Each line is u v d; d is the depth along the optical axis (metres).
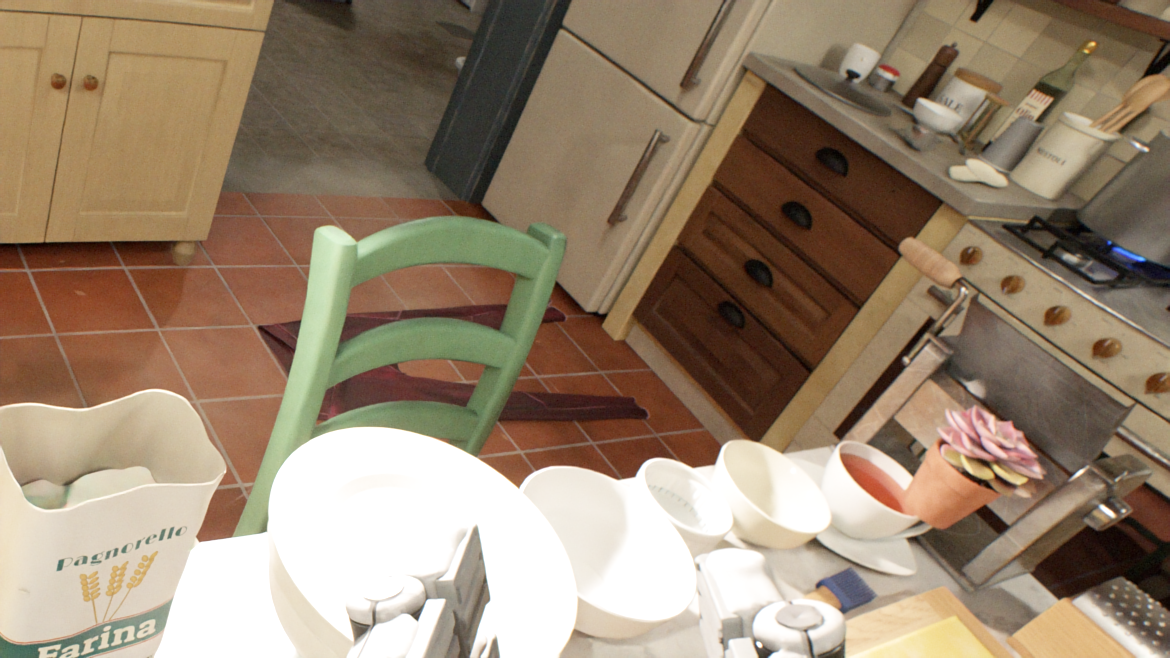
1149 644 0.711
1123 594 0.740
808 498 0.815
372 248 1.032
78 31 1.958
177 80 2.120
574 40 2.681
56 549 0.457
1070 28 2.023
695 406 2.592
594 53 2.622
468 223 1.093
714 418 2.536
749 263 2.312
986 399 0.845
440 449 0.643
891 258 1.977
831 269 2.117
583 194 2.736
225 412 2.155
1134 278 1.742
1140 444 1.538
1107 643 0.725
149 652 0.575
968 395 0.852
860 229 2.037
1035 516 0.790
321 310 1.046
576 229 2.780
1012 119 2.055
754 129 2.260
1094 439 0.734
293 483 0.590
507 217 3.047
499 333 1.214
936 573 0.849
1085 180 2.026
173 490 0.472
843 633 0.141
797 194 2.175
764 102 2.221
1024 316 1.731
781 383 2.280
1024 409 0.798
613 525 0.740
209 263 2.585
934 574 0.847
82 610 0.504
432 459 0.638
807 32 2.245
